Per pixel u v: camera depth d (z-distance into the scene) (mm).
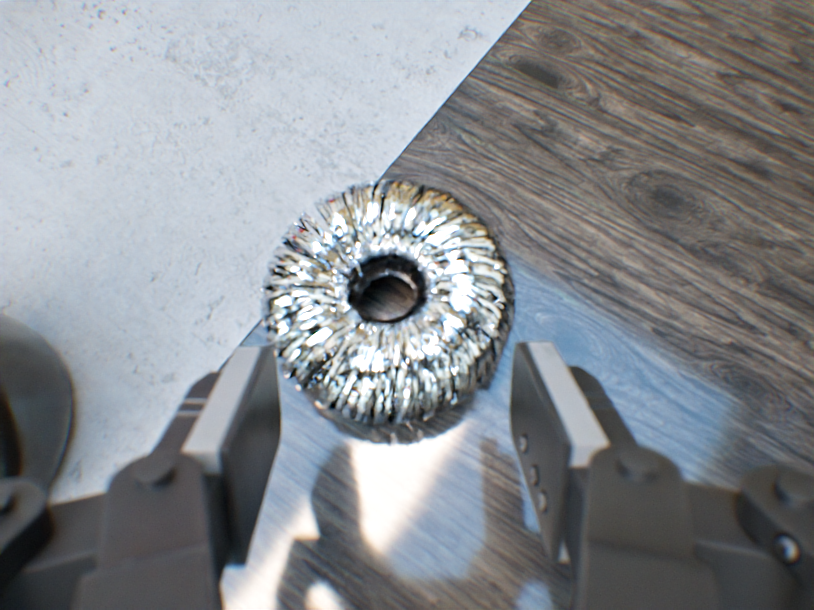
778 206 192
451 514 162
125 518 73
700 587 57
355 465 168
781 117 204
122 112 219
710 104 208
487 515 161
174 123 216
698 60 215
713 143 202
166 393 178
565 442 89
